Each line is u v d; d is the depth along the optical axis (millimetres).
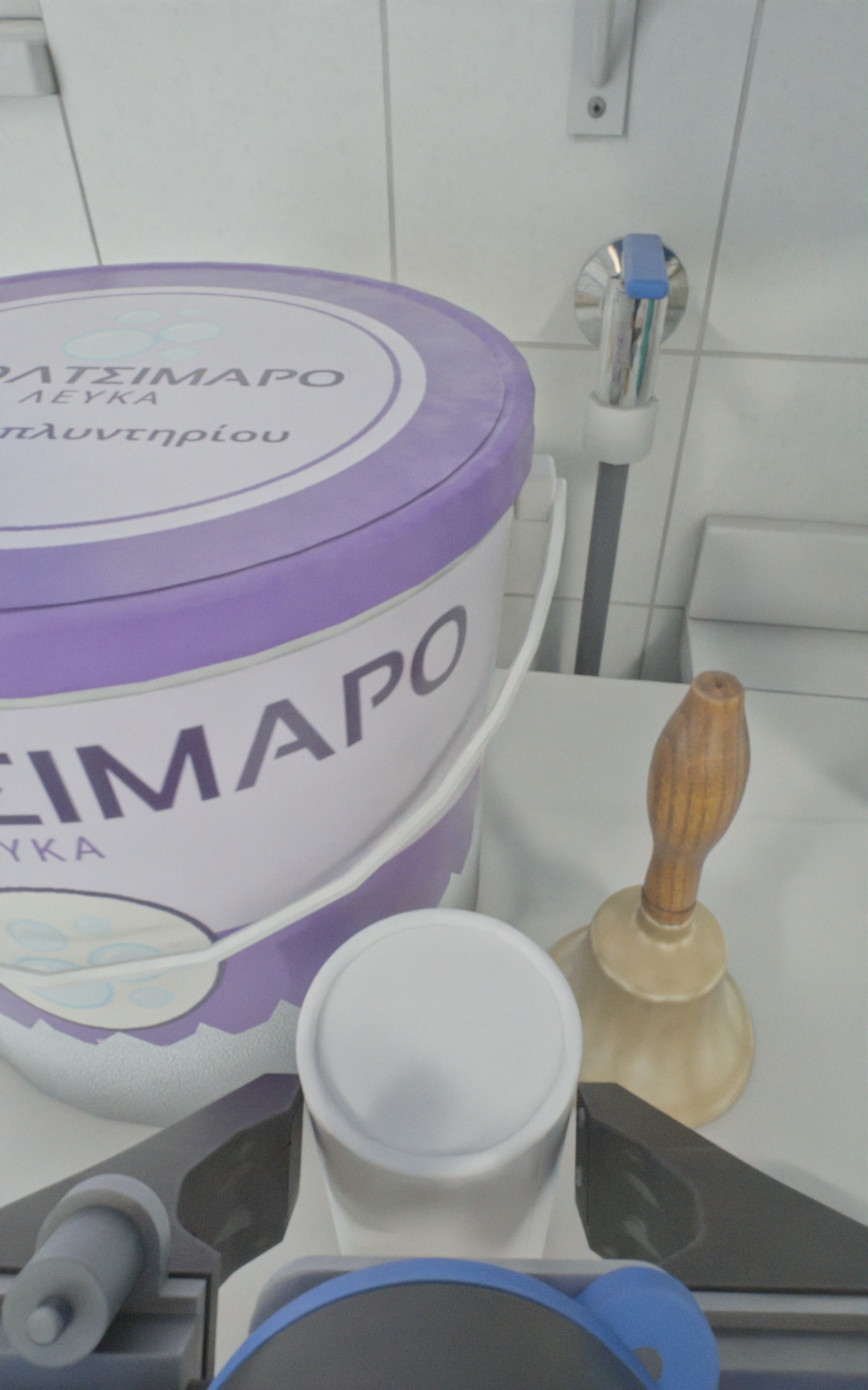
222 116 392
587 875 370
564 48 360
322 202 409
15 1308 100
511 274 418
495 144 385
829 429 446
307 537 170
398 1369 76
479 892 363
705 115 368
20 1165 282
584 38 353
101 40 380
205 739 176
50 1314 97
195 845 196
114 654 153
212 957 203
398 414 214
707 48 353
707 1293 116
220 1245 156
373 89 378
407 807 233
